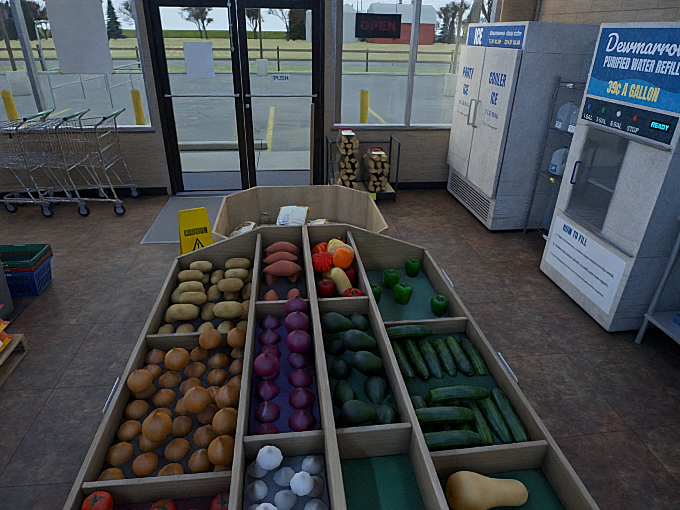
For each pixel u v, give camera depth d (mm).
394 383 1235
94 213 4661
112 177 5053
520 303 3248
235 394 1253
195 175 5229
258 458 982
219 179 5288
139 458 1134
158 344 1560
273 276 1801
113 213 4670
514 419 1293
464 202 5000
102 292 3263
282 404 1200
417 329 1608
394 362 1263
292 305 1467
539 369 2601
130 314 3019
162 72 4675
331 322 1403
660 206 2500
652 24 2439
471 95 4571
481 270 3695
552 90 3818
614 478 1950
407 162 5418
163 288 1822
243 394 1138
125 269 3584
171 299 1851
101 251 3865
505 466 1185
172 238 4125
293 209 2836
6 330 2821
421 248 2199
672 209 2520
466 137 4745
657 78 2427
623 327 2909
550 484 1164
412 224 4560
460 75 4830
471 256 3927
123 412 1311
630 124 2642
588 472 1977
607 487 1909
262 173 5321
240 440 1009
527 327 2979
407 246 2183
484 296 3326
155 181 5138
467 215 4823
